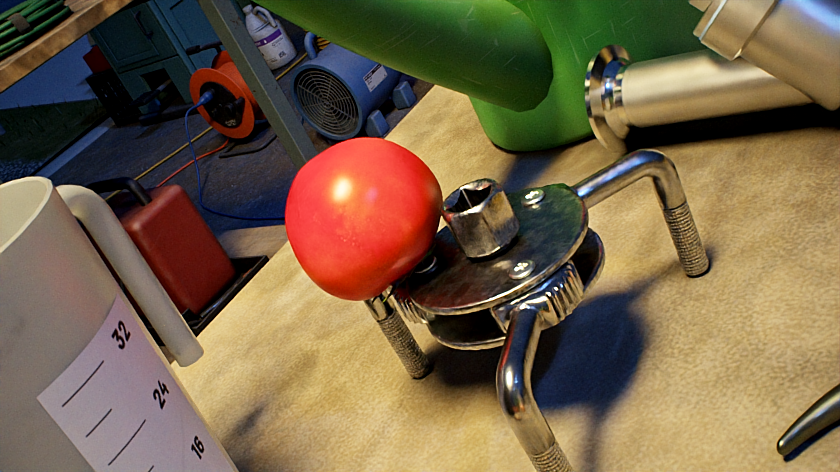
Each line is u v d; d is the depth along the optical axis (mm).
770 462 288
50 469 286
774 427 298
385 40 413
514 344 292
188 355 409
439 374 404
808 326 326
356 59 3049
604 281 402
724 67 422
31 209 343
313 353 467
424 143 618
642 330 365
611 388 347
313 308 505
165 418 318
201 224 1980
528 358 289
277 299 534
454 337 332
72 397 288
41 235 288
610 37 489
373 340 451
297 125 1963
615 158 483
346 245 324
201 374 504
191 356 409
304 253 334
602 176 352
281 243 2129
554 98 501
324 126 3198
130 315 321
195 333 1868
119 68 4621
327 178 328
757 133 440
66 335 288
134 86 4646
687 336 350
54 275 288
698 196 421
